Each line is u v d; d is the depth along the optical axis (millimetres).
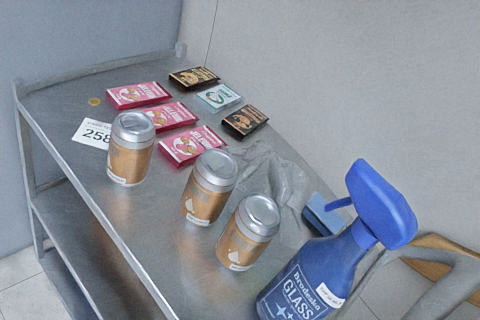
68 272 1232
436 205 471
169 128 647
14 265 1416
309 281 323
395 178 508
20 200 1217
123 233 519
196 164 460
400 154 487
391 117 479
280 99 741
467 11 392
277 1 583
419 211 492
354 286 451
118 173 543
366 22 458
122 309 801
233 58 824
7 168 1070
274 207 411
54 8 730
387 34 444
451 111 423
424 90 434
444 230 475
